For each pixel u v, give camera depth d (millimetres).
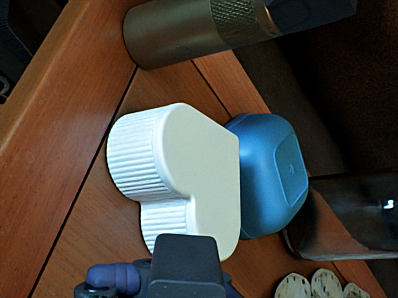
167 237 132
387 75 867
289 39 909
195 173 370
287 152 487
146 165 352
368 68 869
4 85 936
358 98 928
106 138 371
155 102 420
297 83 965
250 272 502
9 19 783
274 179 463
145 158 351
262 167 457
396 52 828
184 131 366
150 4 392
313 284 596
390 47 822
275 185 464
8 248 298
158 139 345
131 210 383
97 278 182
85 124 356
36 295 310
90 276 183
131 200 384
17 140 312
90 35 370
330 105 974
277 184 465
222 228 388
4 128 317
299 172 502
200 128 382
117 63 389
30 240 310
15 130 312
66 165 339
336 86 921
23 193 311
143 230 385
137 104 402
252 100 545
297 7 341
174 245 127
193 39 373
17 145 311
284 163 479
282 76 927
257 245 518
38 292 311
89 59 367
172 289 106
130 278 184
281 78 926
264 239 530
